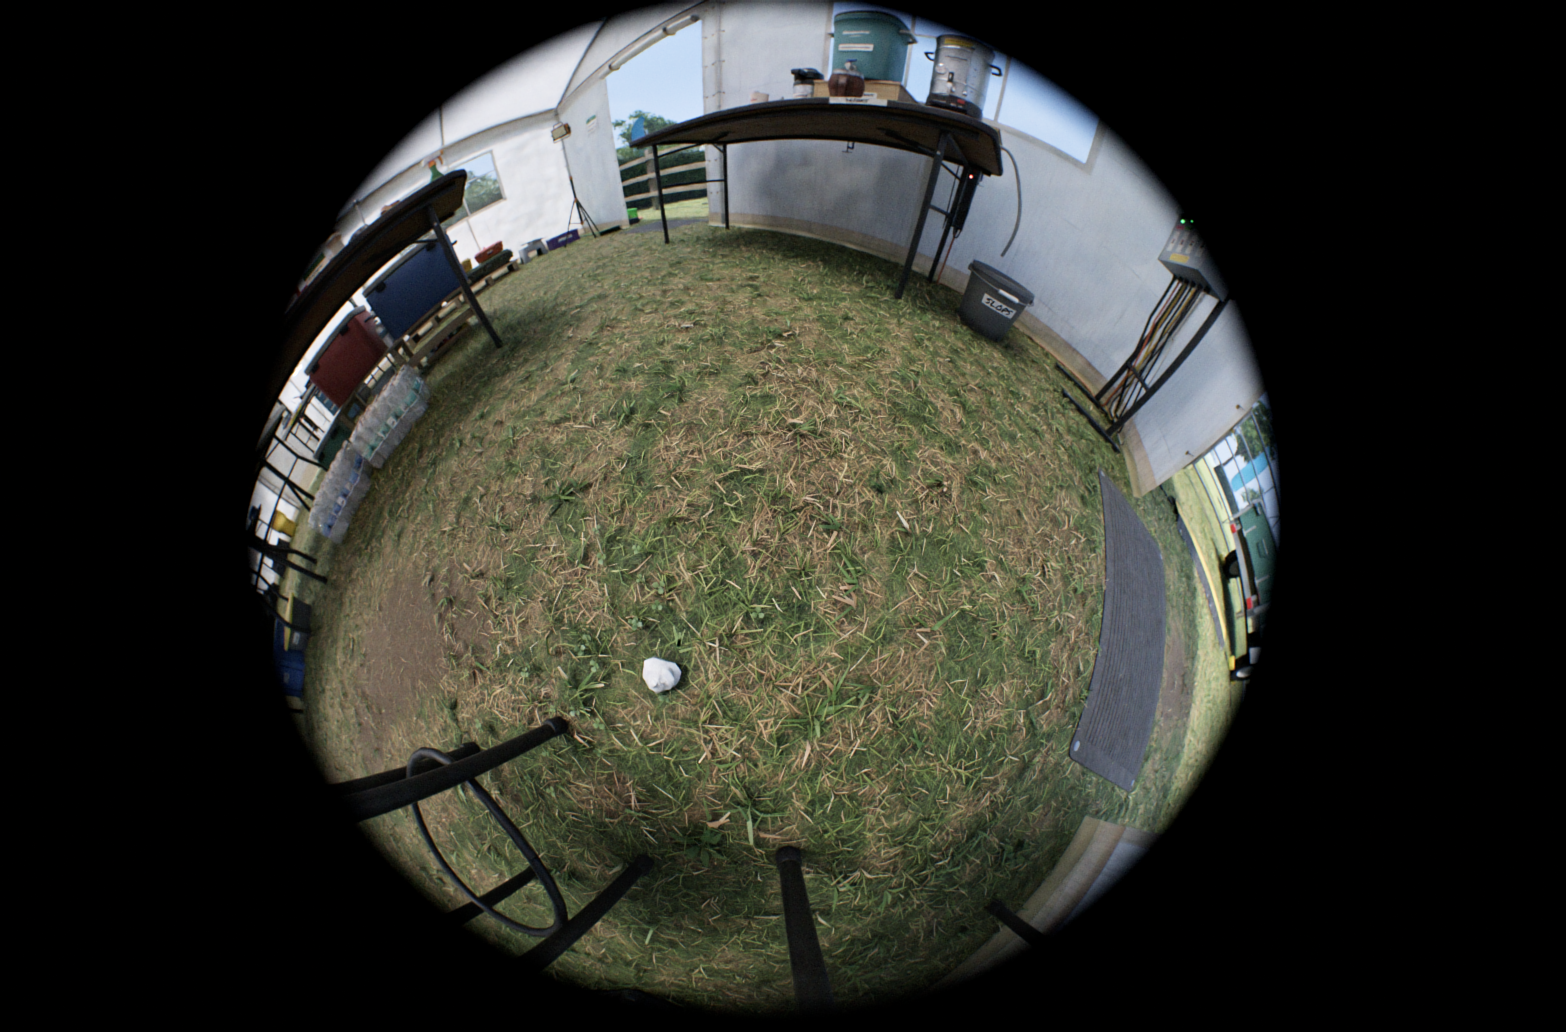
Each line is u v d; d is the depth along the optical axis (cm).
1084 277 45.3
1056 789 16.0
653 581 35.9
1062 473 47.3
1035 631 31.6
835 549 38.5
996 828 15.8
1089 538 39.3
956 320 75.5
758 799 23.2
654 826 20.1
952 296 96.0
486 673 26.7
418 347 109.9
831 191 96.1
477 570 34.2
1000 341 77.7
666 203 404.9
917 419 50.8
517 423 49.8
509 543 37.0
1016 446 49.5
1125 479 50.1
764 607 34.9
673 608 34.4
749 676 30.9
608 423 48.6
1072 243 38.2
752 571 36.9
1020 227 52.5
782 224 132.0
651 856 17.2
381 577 29.1
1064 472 47.8
